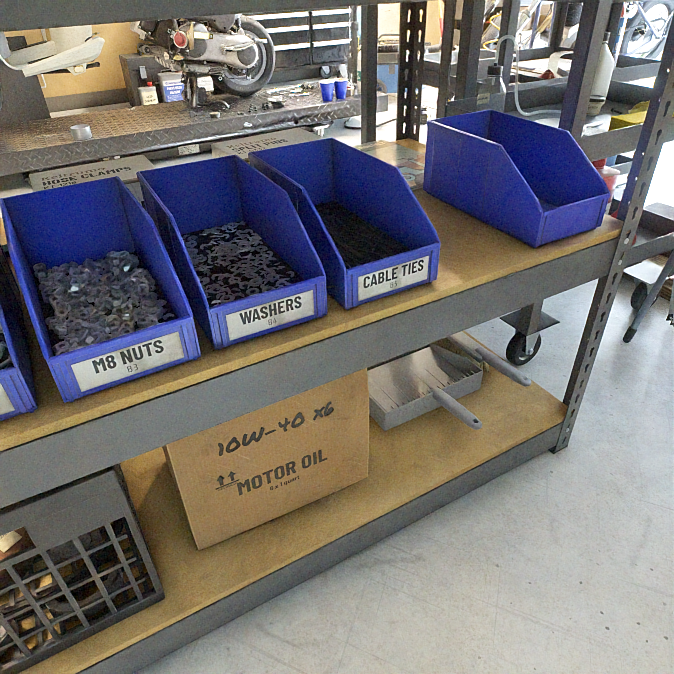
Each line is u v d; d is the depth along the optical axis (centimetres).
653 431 115.8
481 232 83.2
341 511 89.2
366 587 88.7
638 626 82.4
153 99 368.0
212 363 57.7
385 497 91.3
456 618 84.2
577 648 80.0
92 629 72.7
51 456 52.3
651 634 81.4
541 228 76.1
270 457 80.2
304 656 80.1
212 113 279.1
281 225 68.2
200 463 74.1
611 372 132.4
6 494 51.9
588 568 90.4
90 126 270.3
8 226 57.7
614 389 127.2
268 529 86.7
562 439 110.0
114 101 399.7
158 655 77.6
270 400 63.3
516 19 135.7
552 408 108.1
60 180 80.7
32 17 35.1
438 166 91.4
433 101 381.7
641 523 97.3
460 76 137.1
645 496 102.1
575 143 82.2
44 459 52.1
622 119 115.9
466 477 97.6
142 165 85.6
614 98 144.7
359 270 62.6
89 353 50.8
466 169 85.5
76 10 36.1
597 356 137.7
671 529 96.1
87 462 54.8
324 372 65.5
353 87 315.7
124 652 73.3
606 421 118.6
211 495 78.3
